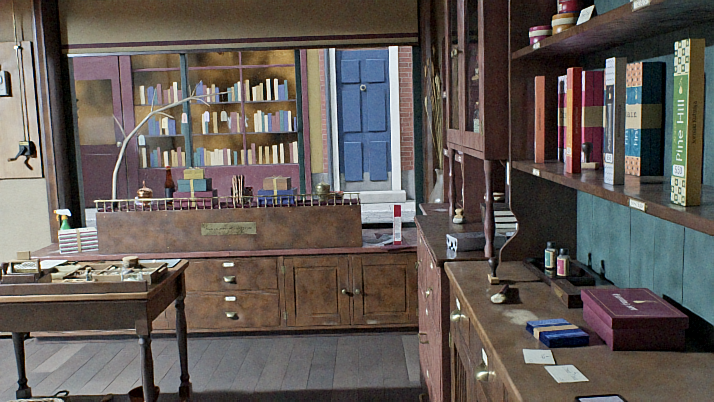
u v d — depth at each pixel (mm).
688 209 889
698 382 1034
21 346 2566
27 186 4162
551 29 1629
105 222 3747
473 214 2829
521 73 1851
